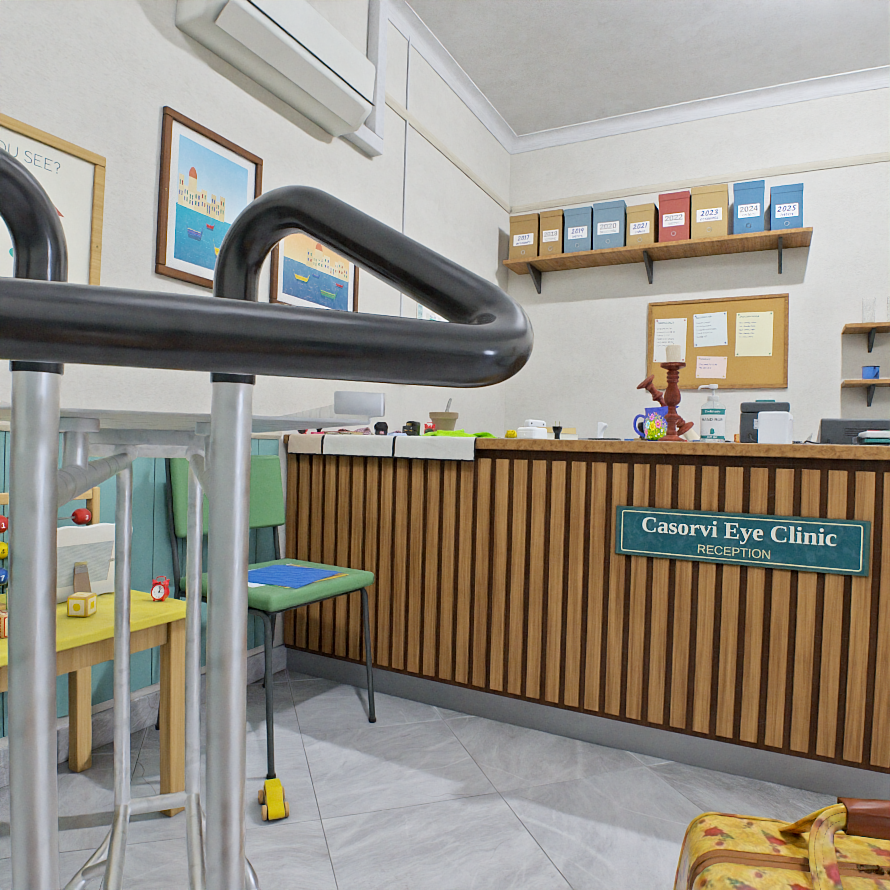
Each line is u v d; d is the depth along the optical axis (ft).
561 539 6.298
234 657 1.316
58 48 5.281
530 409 14.217
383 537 7.279
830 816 2.656
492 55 11.166
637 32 10.361
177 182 6.427
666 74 11.532
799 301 11.726
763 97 11.947
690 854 2.930
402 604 7.150
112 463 2.361
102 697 5.814
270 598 5.394
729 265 12.309
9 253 4.990
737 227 11.464
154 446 3.478
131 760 5.555
